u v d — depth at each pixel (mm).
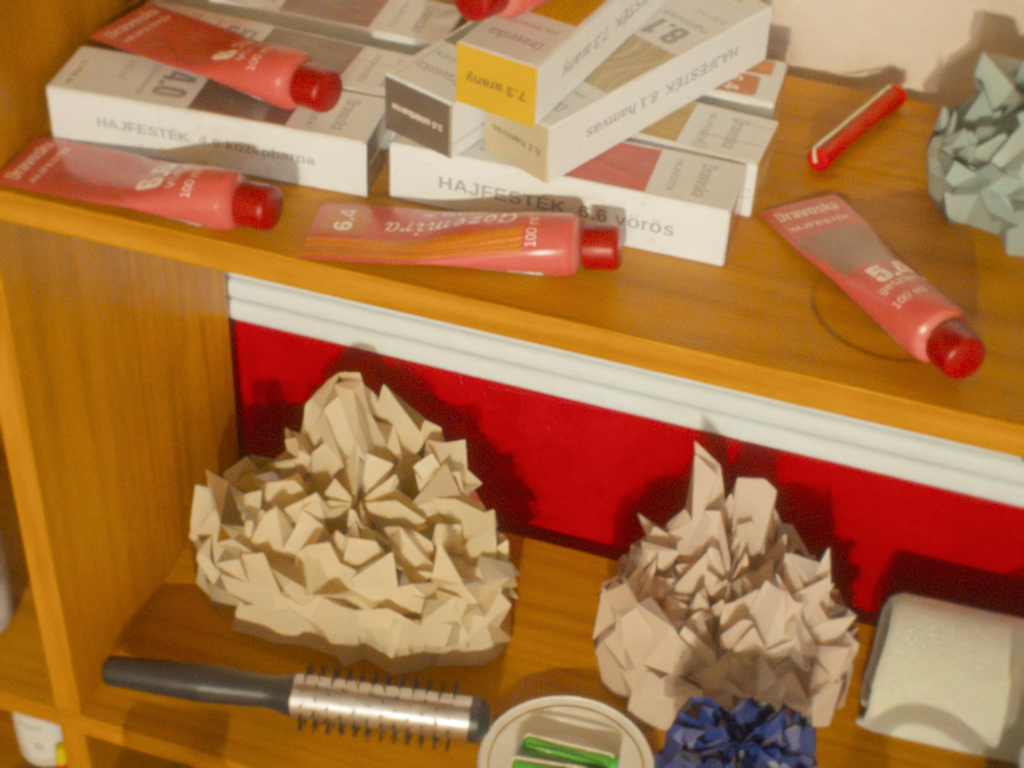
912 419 817
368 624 1181
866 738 1183
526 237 853
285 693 1152
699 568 1155
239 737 1165
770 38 1027
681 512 1175
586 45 868
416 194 906
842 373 823
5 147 916
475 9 835
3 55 894
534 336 855
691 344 835
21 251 958
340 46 958
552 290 861
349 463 1225
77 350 1049
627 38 912
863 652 1238
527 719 1173
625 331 840
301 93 888
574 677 1213
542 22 858
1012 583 1221
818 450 1186
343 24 975
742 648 1136
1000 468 1150
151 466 1193
